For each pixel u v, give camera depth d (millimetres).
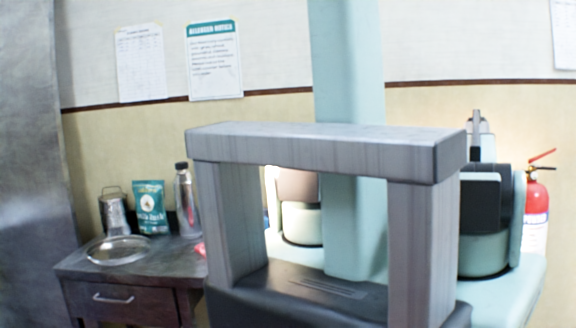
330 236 763
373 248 766
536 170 1521
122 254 1617
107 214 1759
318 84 717
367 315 642
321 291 727
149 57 1751
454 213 586
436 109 1641
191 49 1721
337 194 737
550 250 1680
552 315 1734
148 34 1733
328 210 755
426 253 537
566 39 1499
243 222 791
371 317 636
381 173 550
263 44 1683
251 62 1704
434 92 1629
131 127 1829
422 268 544
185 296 1457
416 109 1652
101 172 1893
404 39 1606
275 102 1722
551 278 1702
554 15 1488
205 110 1768
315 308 682
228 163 755
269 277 790
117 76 1792
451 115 1637
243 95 1734
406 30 1598
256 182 809
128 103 1809
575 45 1497
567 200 1629
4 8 1590
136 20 1732
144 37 1737
